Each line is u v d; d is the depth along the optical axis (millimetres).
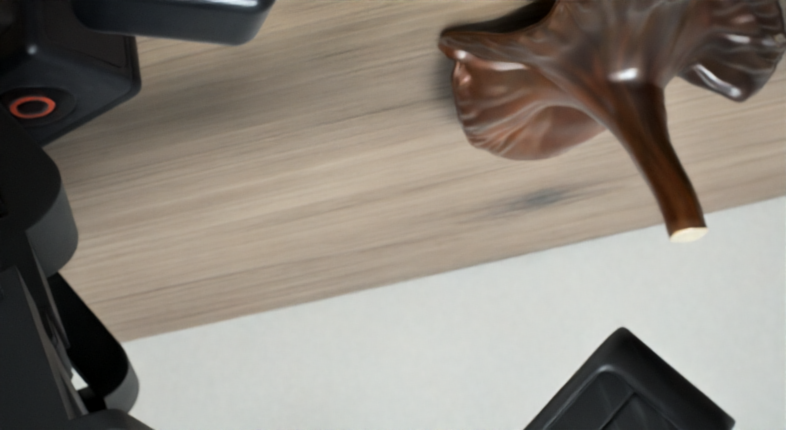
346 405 519
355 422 517
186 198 428
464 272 529
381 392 519
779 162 487
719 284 515
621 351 249
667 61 369
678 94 424
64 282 306
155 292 492
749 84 387
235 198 434
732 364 506
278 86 376
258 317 534
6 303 193
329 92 384
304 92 382
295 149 412
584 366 247
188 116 382
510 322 521
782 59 414
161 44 346
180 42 347
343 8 346
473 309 524
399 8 351
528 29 355
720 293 514
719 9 367
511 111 381
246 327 533
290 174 426
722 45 377
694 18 369
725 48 378
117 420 190
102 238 443
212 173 416
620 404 247
